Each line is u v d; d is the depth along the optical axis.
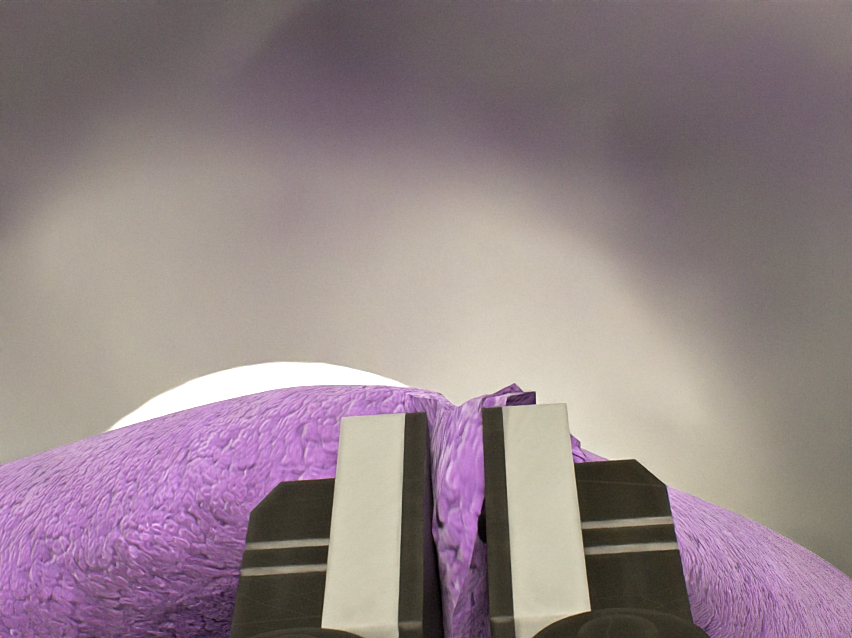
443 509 0.182
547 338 0.384
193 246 0.380
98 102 0.366
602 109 0.369
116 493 0.221
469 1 0.362
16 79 0.356
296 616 0.167
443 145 0.380
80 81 0.362
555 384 0.385
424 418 0.186
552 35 0.363
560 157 0.377
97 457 0.230
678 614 0.163
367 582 0.162
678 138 0.366
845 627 0.286
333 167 0.381
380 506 0.173
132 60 0.364
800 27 0.341
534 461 0.178
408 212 0.383
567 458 0.178
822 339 0.364
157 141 0.373
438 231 0.384
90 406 0.378
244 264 0.382
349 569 0.164
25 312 0.371
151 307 0.380
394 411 0.197
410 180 0.382
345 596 0.161
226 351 0.385
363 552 0.166
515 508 0.171
